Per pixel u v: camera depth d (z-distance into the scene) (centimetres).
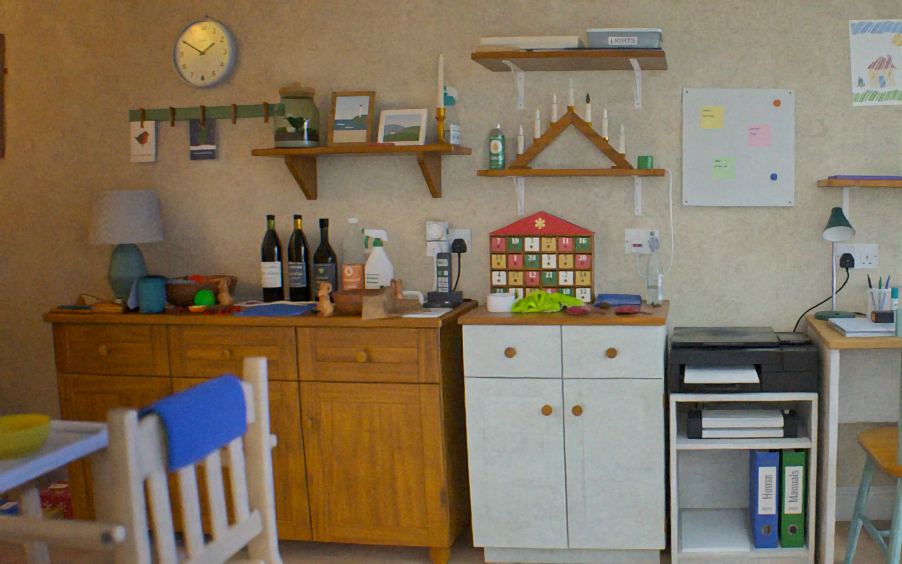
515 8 263.7
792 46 268.6
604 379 235.6
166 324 227.0
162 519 94.6
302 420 227.6
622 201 270.8
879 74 270.4
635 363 235.5
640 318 233.3
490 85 265.6
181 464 96.5
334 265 258.1
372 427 232.3
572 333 234.0
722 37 267.4
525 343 233.7
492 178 268.3
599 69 264.2
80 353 226.4
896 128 272.4
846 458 281.6
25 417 115.7
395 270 269.5
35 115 258.4
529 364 234.3
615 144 269.0
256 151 242.5
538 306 244.5
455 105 265.6
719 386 236.7
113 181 262.1
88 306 228.5
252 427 119.5
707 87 268.7
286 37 260.9
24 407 267.4
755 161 270.3
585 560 245.2
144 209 245.3
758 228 273.4
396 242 268.7
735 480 277.9
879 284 265.3
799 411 267.4
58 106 258.6
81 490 229.6
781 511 245.5
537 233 260.3
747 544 245.3
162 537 94.3
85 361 226.2
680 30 266.7
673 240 272.6
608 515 239.0
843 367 270.7
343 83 263.2
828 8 268.0
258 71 261.4
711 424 242.8
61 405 227.0
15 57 256.1
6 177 259.7
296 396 230.1
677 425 257.7
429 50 263.6
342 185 266.2
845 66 269.9
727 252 273.7
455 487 245.0
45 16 255.4
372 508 234.4
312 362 229.4
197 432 100.0
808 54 269.1
